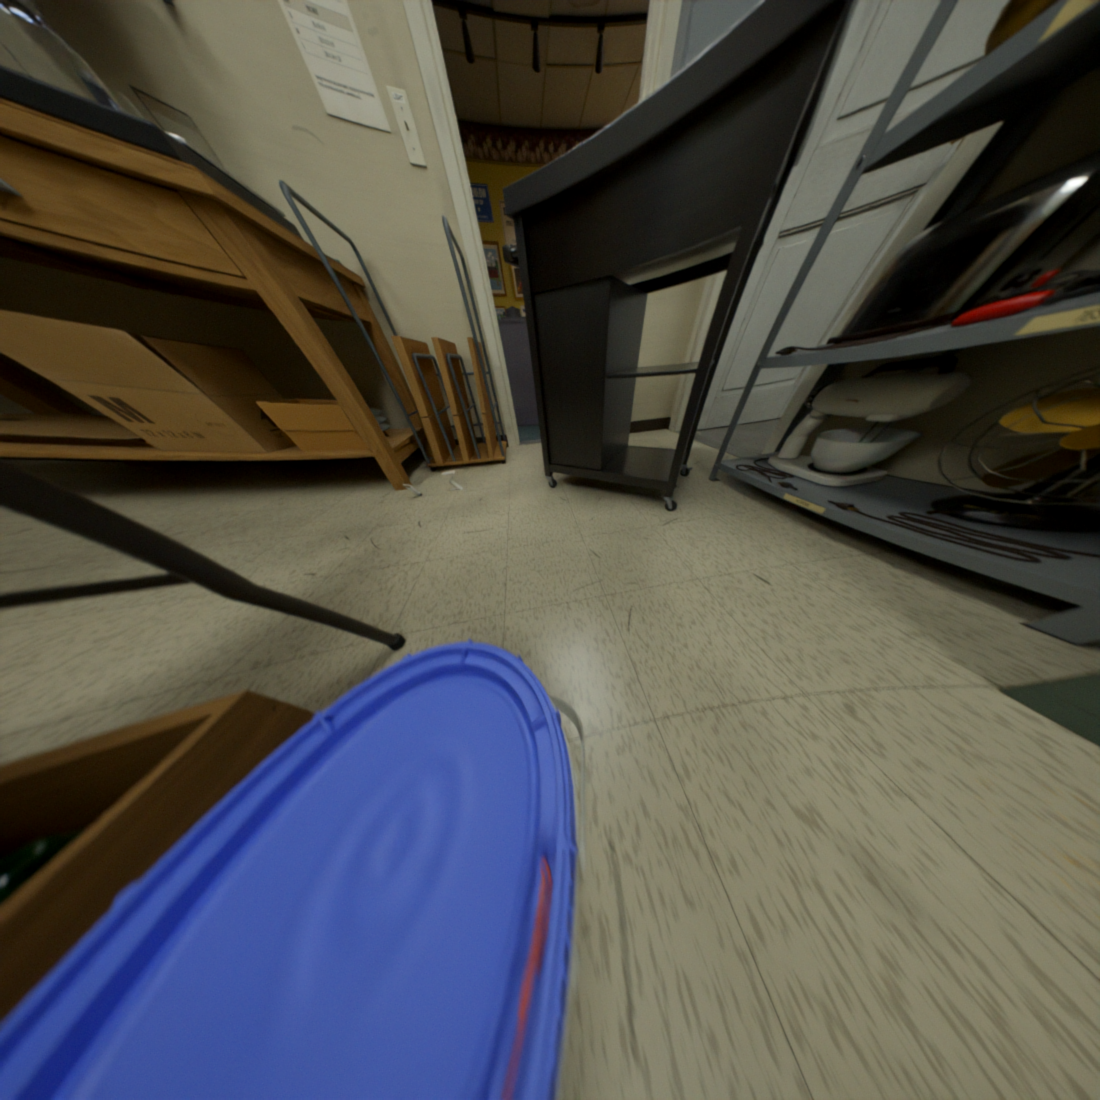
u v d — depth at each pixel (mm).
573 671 535
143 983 212
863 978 325
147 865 288
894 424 951
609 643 581
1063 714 484
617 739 441
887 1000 321
